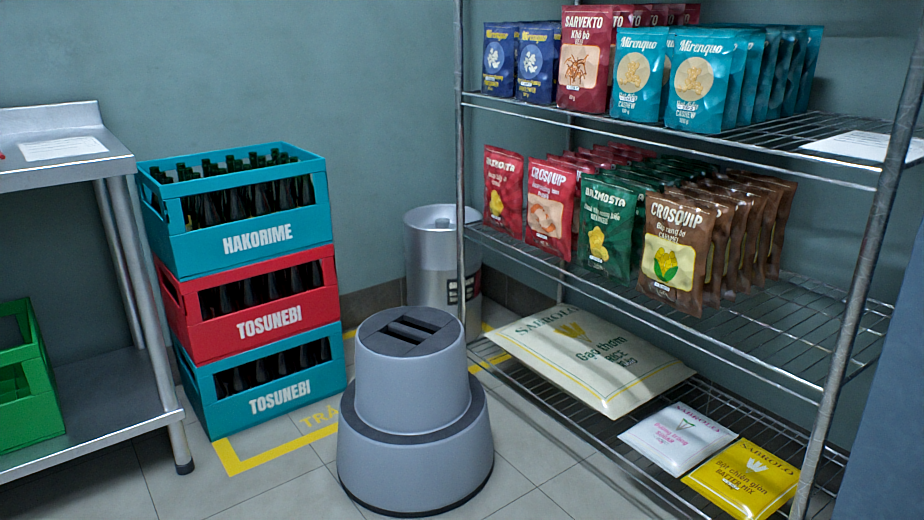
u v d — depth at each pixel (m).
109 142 1.396
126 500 1.527
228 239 1.562
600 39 1.245
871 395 0.933
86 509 1.501
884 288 1.303
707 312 1.679
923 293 0.843
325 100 1.972
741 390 1.651
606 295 1.977
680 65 1.109
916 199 1.216
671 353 1.817
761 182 1.296
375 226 2.234
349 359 2.115
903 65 1.180
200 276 1.549
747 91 1.130
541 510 1.485
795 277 1.455
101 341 1.798
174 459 1.662
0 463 1.365
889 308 1.304
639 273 1.314
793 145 1.385
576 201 1.491
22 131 1.508
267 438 1.738
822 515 1.463
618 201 1.305
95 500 1.528
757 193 1.248
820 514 1.466
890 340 0.892
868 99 1.242
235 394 1.722
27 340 1.595
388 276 2.340
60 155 1.281
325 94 1.965
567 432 1.750
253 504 1.511
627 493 1.533
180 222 1.476
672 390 1.679
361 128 2.078
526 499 1.518
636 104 1.195
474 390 1.602
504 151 1.594
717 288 1.240
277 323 1.724
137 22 1.602
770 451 1.624
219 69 1.755
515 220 1.613
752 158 1.470
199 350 1.609
